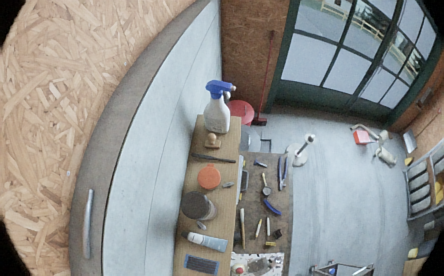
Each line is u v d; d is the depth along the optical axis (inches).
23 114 2.47
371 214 54.04
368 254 40.19
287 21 43.32
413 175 46.42
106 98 10.23
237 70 67.37
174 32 16.54
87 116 8.26
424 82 29.31
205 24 25.82
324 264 45.44
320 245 51.75
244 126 59.16
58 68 4.64
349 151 76.93
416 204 33.78
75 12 4.04
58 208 4.68
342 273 39.12
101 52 8.32
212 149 24.84
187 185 21.90
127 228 7.98
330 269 39.39
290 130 85.11
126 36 10.79
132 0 9.32
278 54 57.06
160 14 15.51
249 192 36.95
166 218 15.24
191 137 25.56
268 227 31.79
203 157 23.44
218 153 24.49
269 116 90.05
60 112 5.57
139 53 13.79
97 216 6.07
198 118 27.90
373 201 58.02
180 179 20.63
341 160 74.30
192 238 17.00
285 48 53.91
